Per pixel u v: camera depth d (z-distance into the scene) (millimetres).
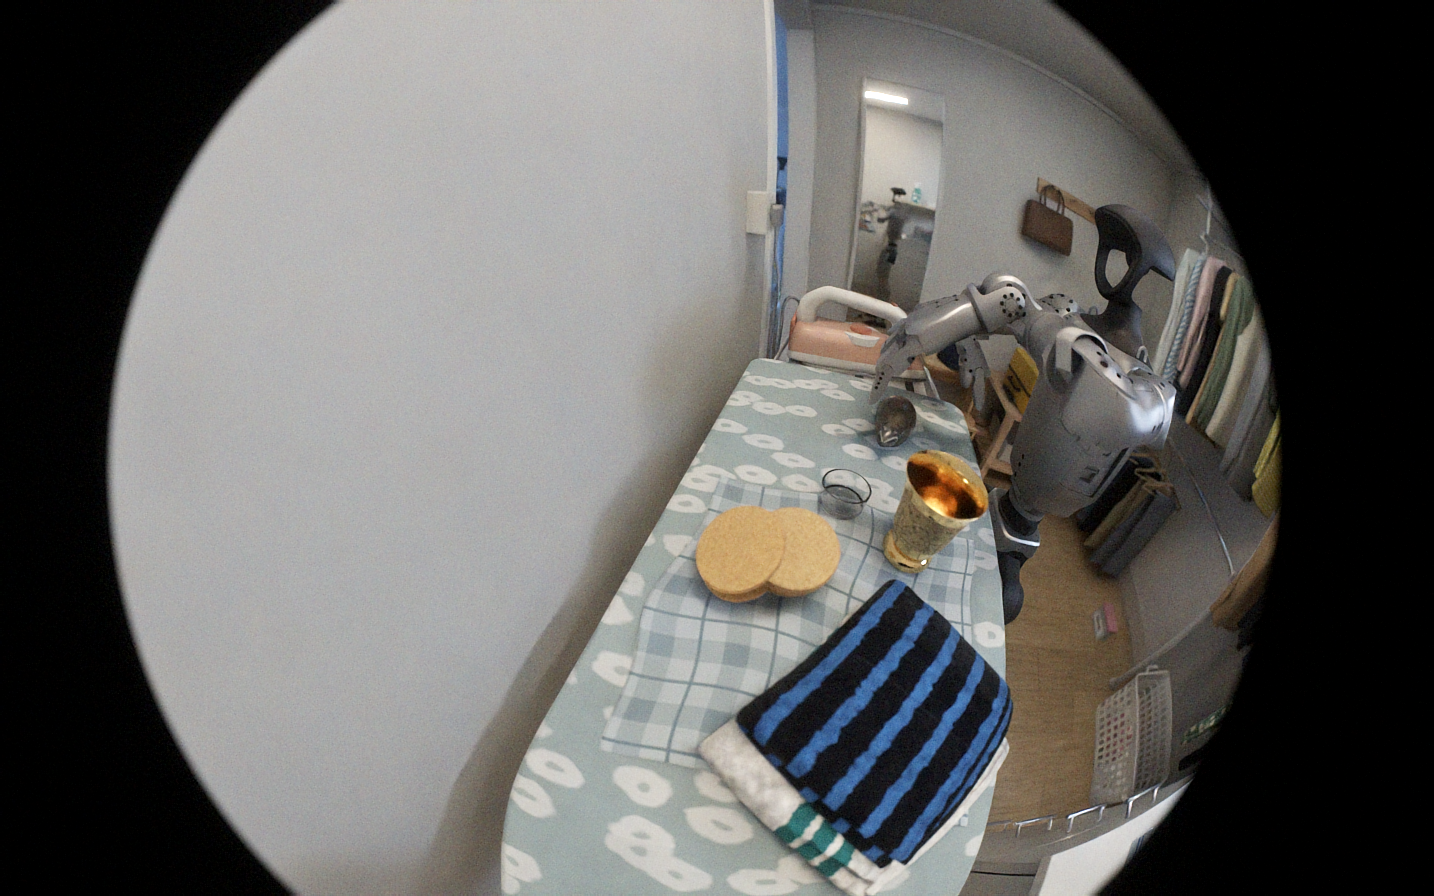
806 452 453
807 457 446
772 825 159
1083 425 174
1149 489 711
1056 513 389
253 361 63
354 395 118
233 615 55
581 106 170
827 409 520
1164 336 498
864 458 443
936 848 127
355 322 107
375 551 142
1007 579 457
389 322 125
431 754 173
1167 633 481
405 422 150
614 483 389
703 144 349
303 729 78
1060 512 383
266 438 76
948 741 165
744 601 296
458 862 169
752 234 644
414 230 117
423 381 155
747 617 302
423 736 168
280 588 84
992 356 1571
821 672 225
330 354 100
